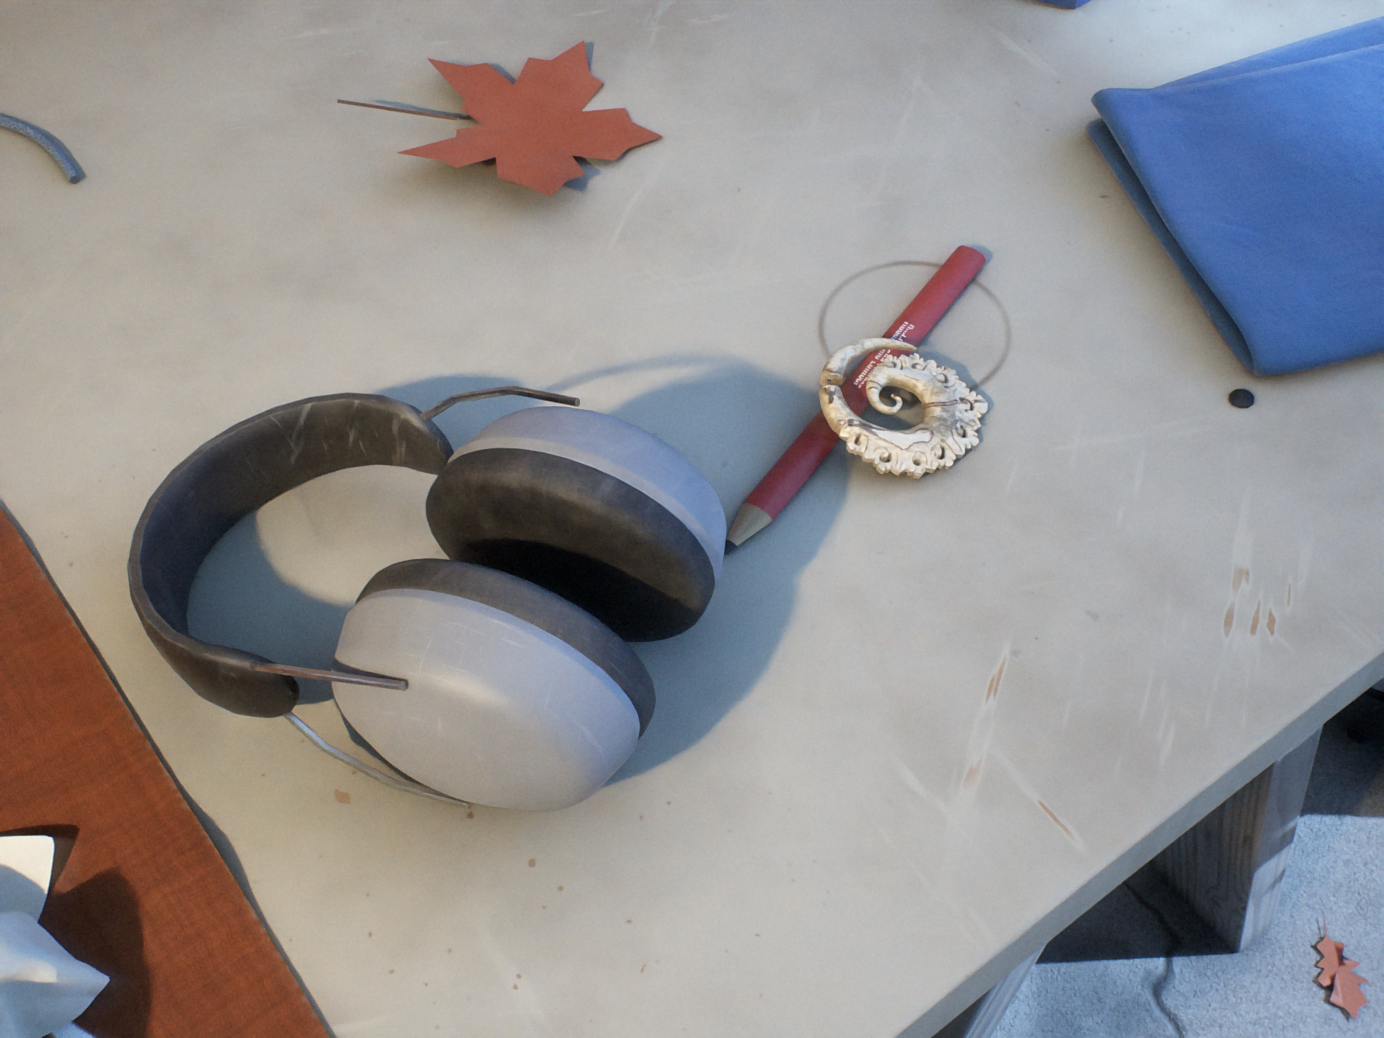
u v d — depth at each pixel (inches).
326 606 22.24
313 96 28.56
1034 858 19.85
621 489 19.38
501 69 28.92
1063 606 21.99
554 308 25.48
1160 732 20.84
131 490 23.50
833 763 20.65
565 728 18.12
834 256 26.03
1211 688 21.20
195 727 21.18
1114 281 25.55
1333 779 52.46
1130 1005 48.28
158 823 20.31
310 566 22.64
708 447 23.75
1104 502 23.01
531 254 26.19
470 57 29.13
